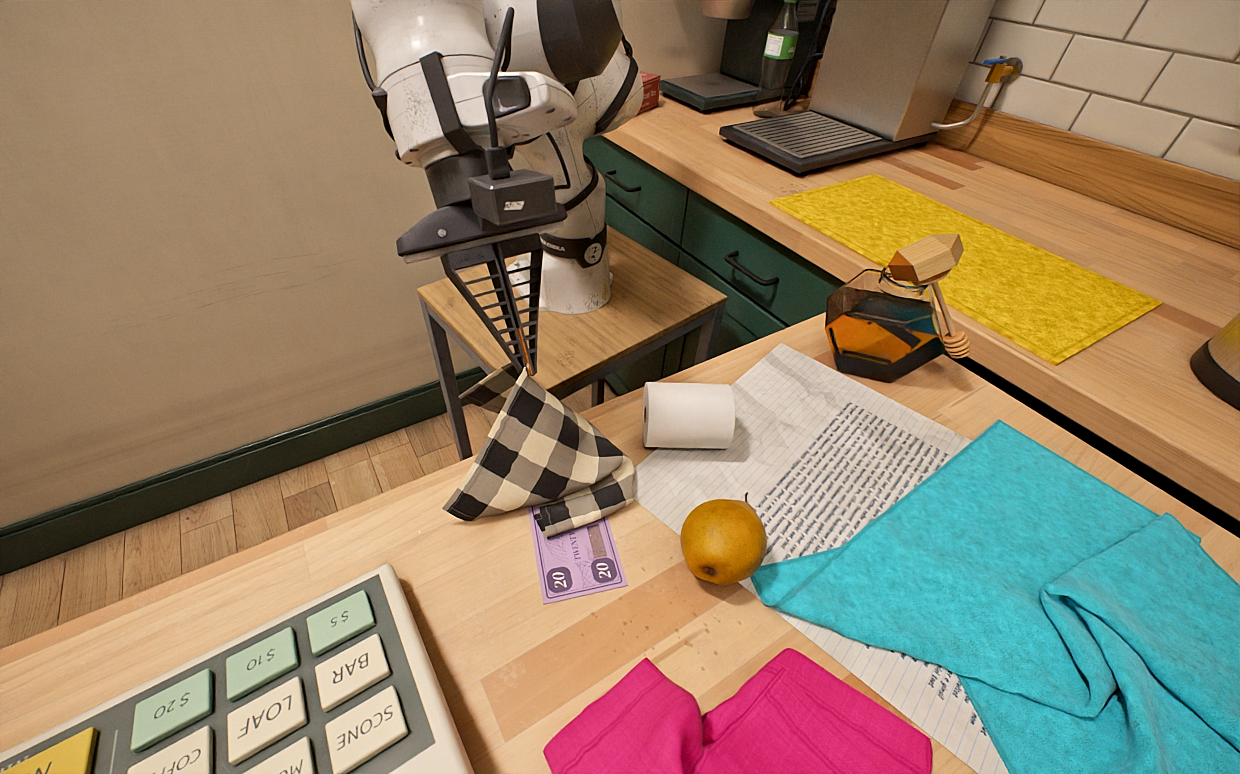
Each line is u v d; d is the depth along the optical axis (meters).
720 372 0.601
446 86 0.336
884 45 1.052
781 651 0.373
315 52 1.045
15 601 1.287
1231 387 0.585
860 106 1.135
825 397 0.576
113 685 0.351
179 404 1.322
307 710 0.307
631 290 1.019
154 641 0.372
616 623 0.392
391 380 1.613
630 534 0.446
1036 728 0.349
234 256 1.187
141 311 1.157
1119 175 0.958
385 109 0.365
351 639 0.342
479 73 0.339
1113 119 0.950
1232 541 0.462
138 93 0.950
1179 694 0.358
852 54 1.113
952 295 0.728
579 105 0.727
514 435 0.435
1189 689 0.356
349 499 1.530
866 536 0.445
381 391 1.618
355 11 0.349
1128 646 0.374
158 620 0.382
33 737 0.308
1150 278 0.789
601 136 1.304
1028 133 1.051
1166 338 0.679
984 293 0.735
